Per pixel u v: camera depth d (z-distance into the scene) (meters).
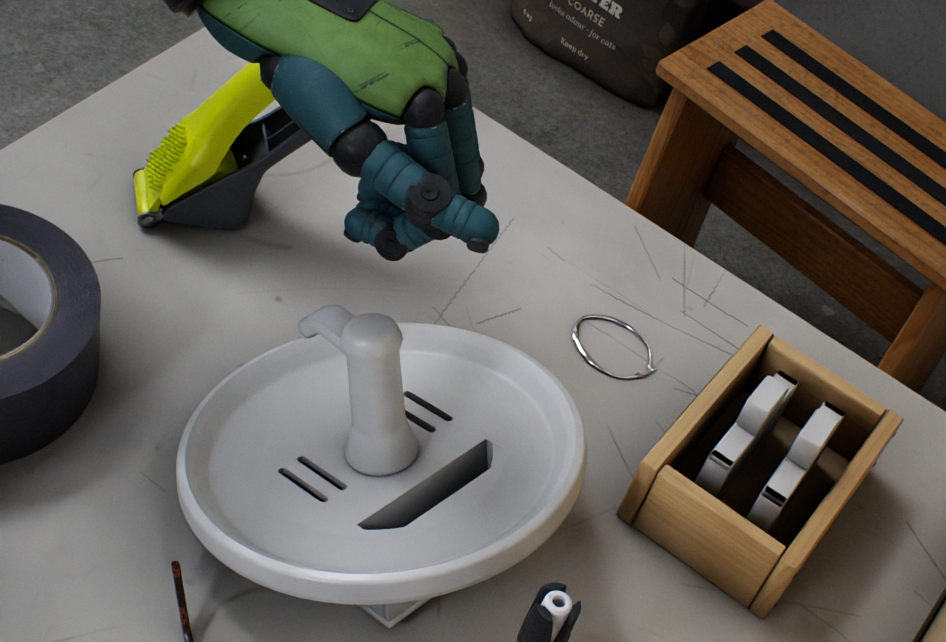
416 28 0.618
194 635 0.659
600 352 0.813
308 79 0.594
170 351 0.758
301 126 0.604
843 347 0.850
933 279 1.499
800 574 0.742
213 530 0.645
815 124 1.602
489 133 0.911
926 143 1.615
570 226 0.872
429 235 0.621
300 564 0.635
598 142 2.170
